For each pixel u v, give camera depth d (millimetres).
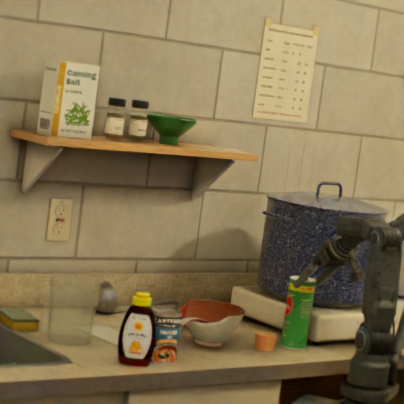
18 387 2389
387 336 2639
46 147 2946
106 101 3153
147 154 3265
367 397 2619
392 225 2985
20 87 2987
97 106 3139
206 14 3308
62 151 3096
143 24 3185
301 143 3611
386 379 2651
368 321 2638
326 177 3700
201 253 3441
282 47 3496
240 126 3451
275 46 3478
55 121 2909
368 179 3818
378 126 3806
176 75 3280
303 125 3603
